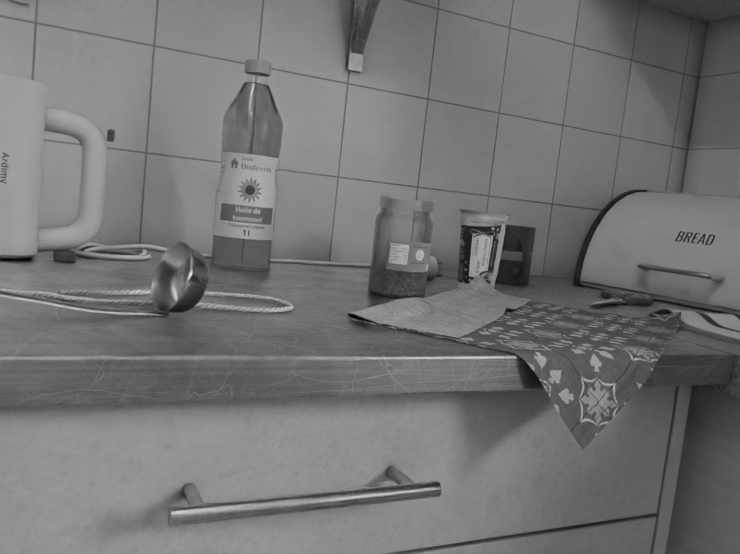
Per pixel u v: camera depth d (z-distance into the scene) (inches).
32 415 16.87
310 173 43.42
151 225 39.61
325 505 18.88
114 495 18.02
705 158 56.13
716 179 55.12
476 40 47.37
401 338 21.90
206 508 17.47
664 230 44.14
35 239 29.84
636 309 37.25
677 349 25.68
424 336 22.67
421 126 46.43
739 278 39.39
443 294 31.75
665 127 56.38
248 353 17.67
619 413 25.90
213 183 40.83
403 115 45.72
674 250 42.86
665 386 26.82
